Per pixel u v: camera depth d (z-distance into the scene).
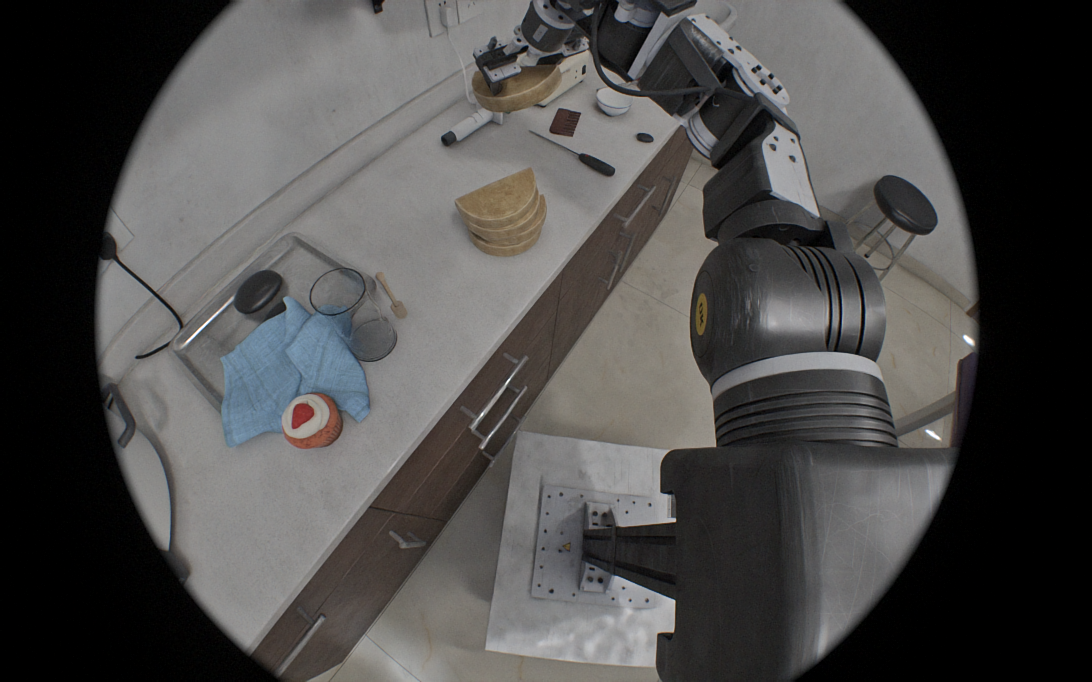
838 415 0.168
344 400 0.529
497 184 0.603
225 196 0.585
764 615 0.126
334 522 0.458
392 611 1.070
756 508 0.148
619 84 0.956
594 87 0.970
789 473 0.135
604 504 0.805
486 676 0.992
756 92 0.298
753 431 0.188
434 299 0.628
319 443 0.465
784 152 0.279
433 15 0.726
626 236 1.081
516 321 0.628
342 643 0.819
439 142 0.834
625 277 1.718
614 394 1.442
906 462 0.133
